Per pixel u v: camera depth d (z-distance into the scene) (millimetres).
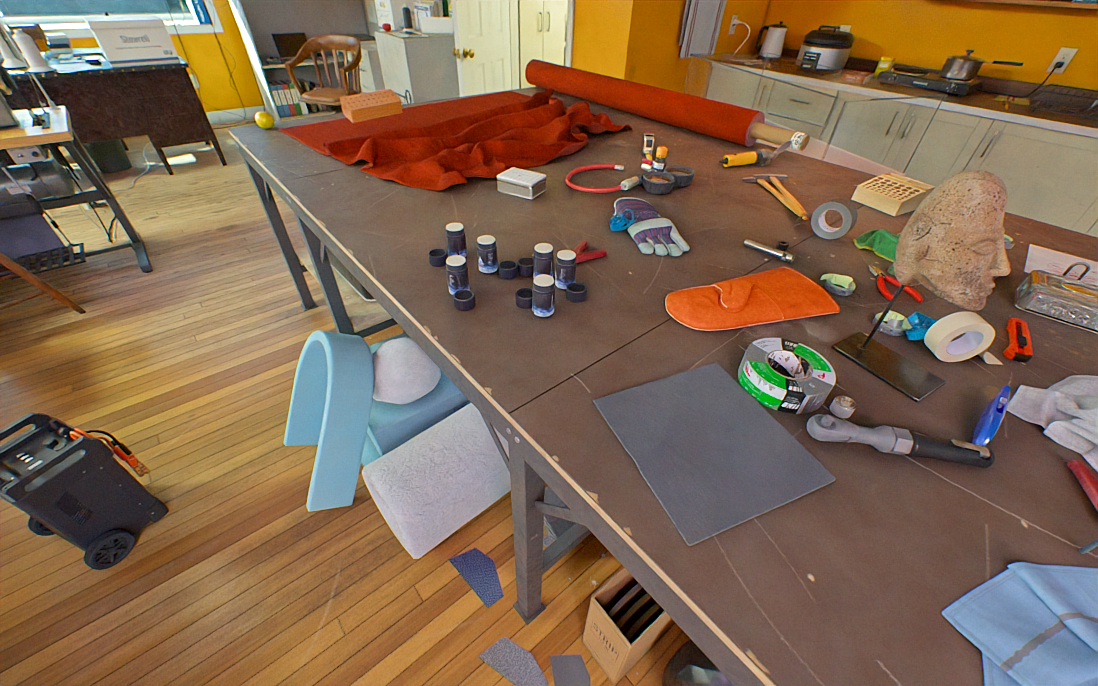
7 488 1088
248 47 4418
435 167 1414
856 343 865
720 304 918
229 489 1547
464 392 862
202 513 1478
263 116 1767
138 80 3274
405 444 1377
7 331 2135
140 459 1626
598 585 1345
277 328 2216
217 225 3024
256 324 2235
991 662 471
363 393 1462
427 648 1209
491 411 788
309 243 1531
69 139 2076
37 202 2173
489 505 1430
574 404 731
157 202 3267
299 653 1191
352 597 1299
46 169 2277
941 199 654
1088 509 614
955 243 651
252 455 1654
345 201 1305
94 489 1263
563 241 1159
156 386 1898
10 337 2103
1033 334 917
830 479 634
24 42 2086
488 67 3375
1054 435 707
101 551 1296
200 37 4396
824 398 726
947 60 2582
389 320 1913
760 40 3559
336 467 1443
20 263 2590
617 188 1387
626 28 2712
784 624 494
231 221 3075
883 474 647
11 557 1353
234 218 3111
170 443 1682
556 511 818
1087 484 629
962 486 636
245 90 4819
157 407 1812
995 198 618
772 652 473
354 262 1113
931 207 666
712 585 523
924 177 2668
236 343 2122
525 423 697
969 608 510
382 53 3464
